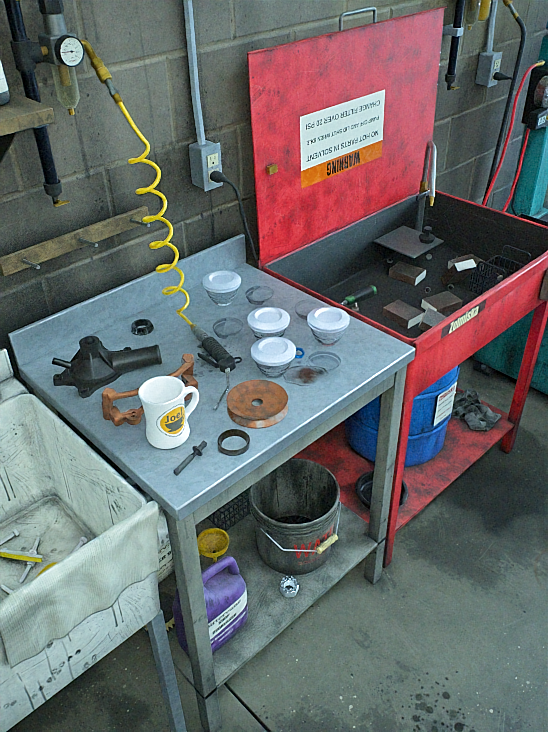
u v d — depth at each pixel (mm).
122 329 1695
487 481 2470
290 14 1735
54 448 1534
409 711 1813
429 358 1728
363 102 1969
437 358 1761
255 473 1388
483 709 1814
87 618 1257
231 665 1712
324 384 1502
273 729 1783
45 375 1549
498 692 1849
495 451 2593
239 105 1746
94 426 1406
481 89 2503
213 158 1679
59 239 1505
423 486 2254
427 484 2261
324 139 1916
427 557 2209
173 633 1786
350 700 1840
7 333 1558
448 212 2351
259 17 1672
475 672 1896
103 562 1196
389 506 1949
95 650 1324
